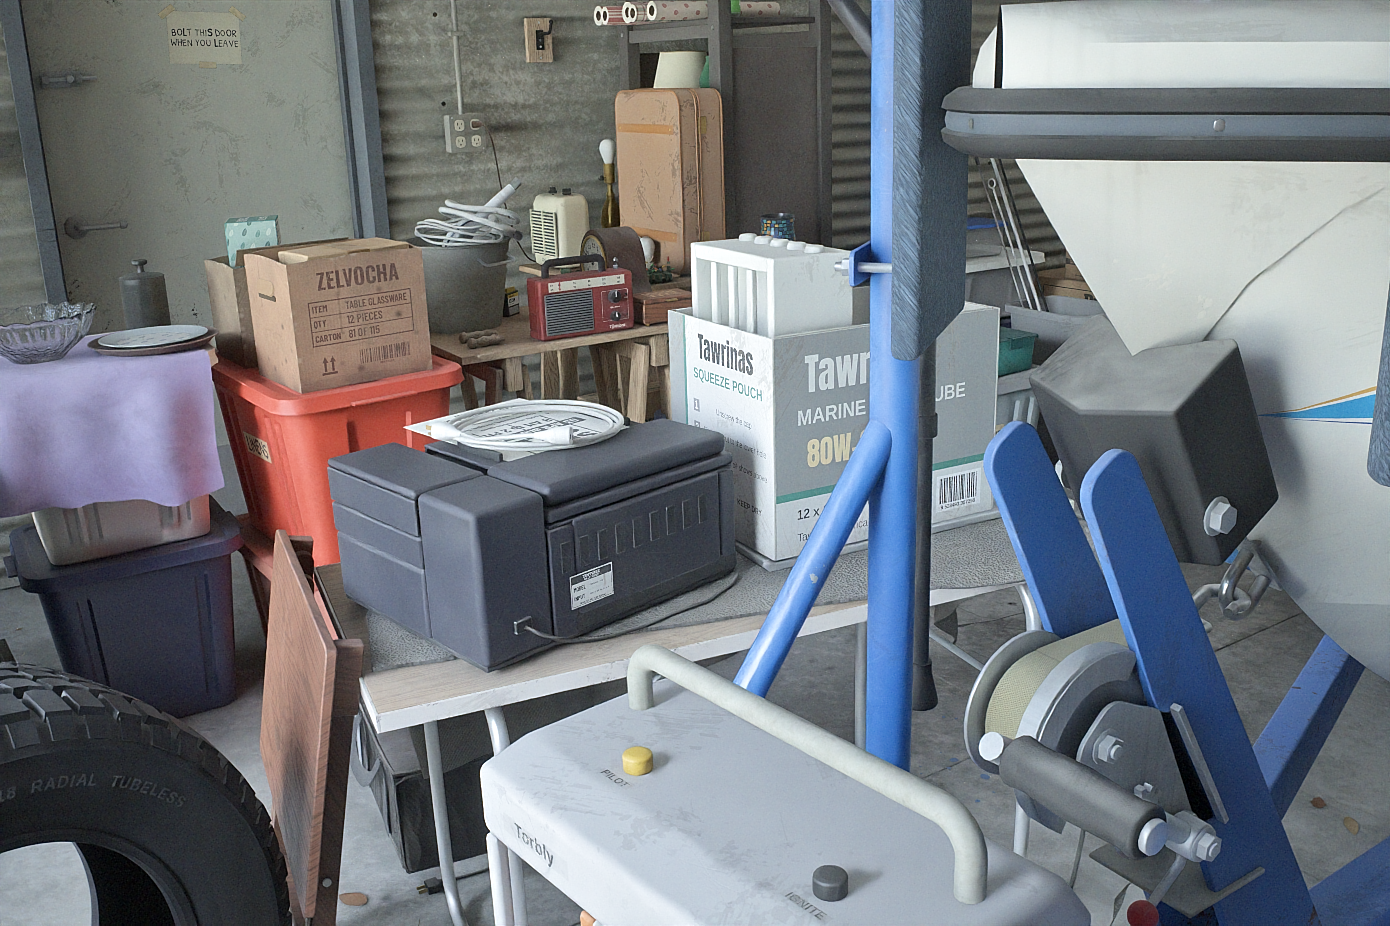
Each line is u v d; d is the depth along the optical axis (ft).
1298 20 2.397
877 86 3.638
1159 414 2.741
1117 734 2.970
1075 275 16.121
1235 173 2.533
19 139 10.952
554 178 13.873
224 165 12.419
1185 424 2.749
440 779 6.769
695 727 3.153
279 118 12.602
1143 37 2.398
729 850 2.648
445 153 13.146
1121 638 3.165
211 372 9.265
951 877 2.531
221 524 9.259
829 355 5.811
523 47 13.361
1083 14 2.450
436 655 5.201
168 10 11.794
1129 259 2.770
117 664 8.818
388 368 8.747
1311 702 5.654
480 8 12.978
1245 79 2.362
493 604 4.930
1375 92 2.285
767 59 12.576
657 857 2.662
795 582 3.889
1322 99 2.289
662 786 2.896
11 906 7.088
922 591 4.369
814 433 5.873
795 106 12.895
